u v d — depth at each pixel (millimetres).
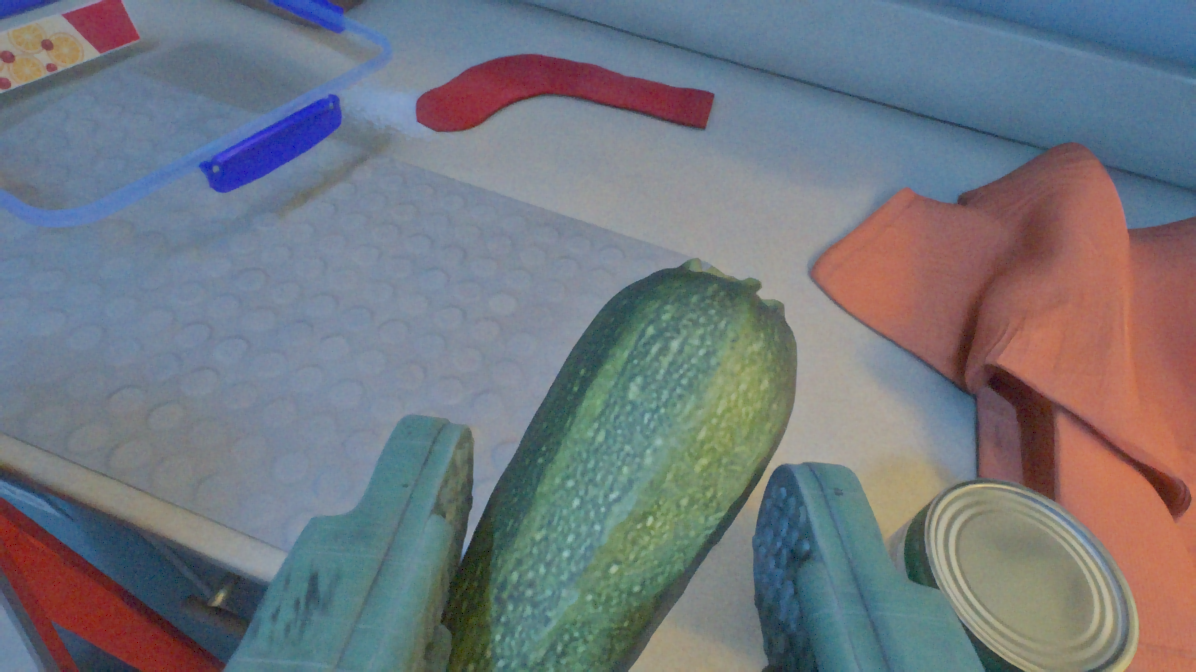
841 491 94
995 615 218
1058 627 218
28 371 353
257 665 63
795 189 540
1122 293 378
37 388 347
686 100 596
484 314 414
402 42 617
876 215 518
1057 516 245
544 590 92
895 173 572
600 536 91
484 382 381
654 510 93
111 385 353
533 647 90
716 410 94
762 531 109
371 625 69
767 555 106
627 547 92
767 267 476
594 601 91
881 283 470
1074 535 241
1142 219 569
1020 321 382
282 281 412
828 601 78
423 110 543
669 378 94
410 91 567
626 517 91
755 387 96
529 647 91
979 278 478
